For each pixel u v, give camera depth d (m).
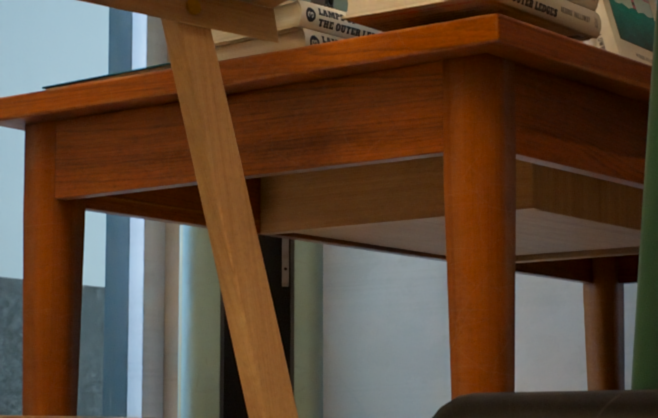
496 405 0.732
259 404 1.602
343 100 1.865
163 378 3.636
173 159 1.999
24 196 2.134
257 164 1.926
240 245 1.638
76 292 2.121
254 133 1.933
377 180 2.330
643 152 2.000
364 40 1.811
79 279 2.126
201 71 1.671
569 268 3.068
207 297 2.973
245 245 1.642
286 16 1.922
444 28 1.754
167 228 3.672
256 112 1.934
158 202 2.287
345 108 1.862
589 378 3.113
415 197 2.291
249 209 1.660
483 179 1.751
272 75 1.879
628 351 3.245
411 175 2.298
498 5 1.820
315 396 2.994
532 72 1.830
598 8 2.058
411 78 1.816
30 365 2.102
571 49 1.822
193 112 1.657
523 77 1.816
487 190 1.747
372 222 2.327
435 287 3.506
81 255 2.132
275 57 1.879
